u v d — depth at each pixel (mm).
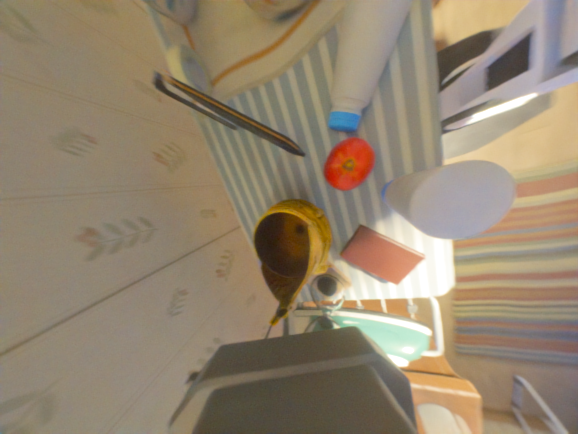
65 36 192
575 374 966
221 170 276
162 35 227
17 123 146
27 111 153
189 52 190
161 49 321
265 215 177
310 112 203
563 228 754
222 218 367
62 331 142
